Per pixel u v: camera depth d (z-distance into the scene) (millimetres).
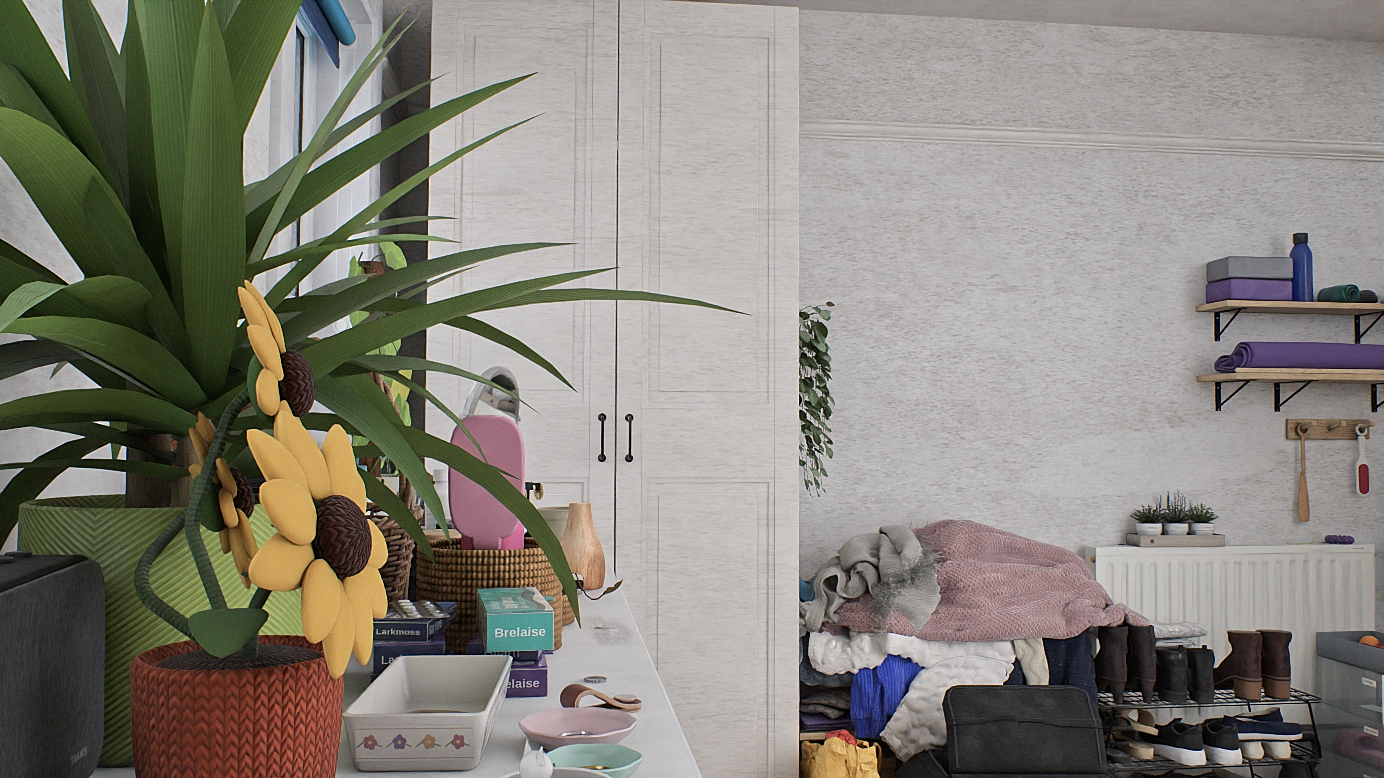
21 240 1057
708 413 3133
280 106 1983
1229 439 3956
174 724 604
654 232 3142
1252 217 3999
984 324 3864
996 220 3883
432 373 3046
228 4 892
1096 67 3949
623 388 3107
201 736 602
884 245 3832
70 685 680
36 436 1093
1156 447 3922
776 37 3196
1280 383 3974
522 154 3104
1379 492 4018
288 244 2045
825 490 3775
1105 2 3742
